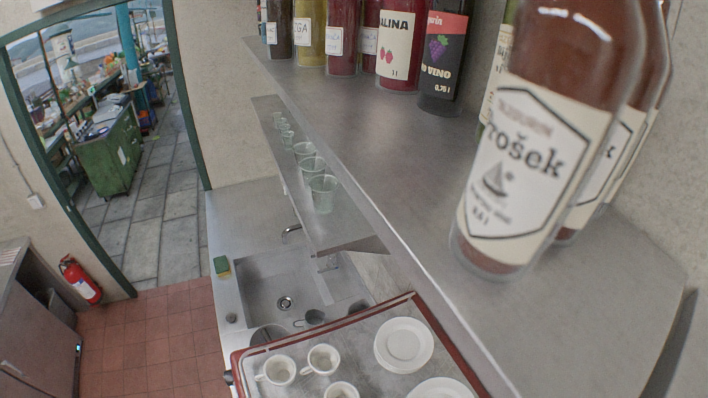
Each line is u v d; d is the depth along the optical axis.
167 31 1.016
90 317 1.610
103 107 2.773
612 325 0.126
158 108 5.255
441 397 0.418
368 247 0.732
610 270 0.164
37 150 0.962
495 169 0.131
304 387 0.456
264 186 1.668
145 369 1.410
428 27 0.332
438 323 0.581
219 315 0.986
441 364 0.495
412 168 0.269
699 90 0.118
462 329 0.144
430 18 0.321
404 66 0.418
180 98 1.232
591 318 0.134
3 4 0.503
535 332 0.132
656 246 0.180
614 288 0.150
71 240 1.335
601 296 0.146
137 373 1.371
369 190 0.239
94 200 2.766
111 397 1.180
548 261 0.176
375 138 0.317
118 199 2.814
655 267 0.159
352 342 0.539
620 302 0.139
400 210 0.220
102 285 1.640
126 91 3.696
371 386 0.462
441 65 0.338
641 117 0.109
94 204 2.707
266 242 1.315
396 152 0.293
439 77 0.349
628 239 0.190
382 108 0.396
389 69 0.430
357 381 0.471
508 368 0.117
